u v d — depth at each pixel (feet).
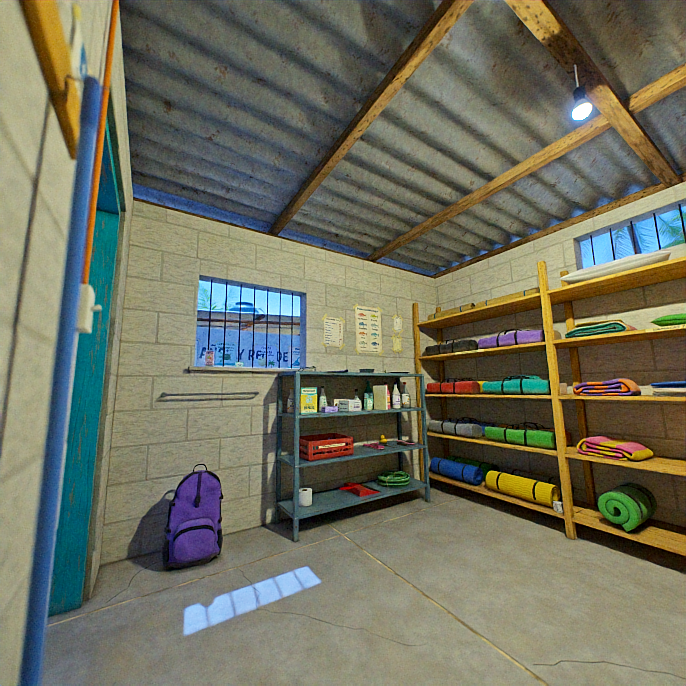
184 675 3.663
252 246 8.480
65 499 4.893
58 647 4.085
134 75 4.744
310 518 8.057
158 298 7.101
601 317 7.747
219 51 4.388
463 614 4.593
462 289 11.308
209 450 7.263
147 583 5.419
